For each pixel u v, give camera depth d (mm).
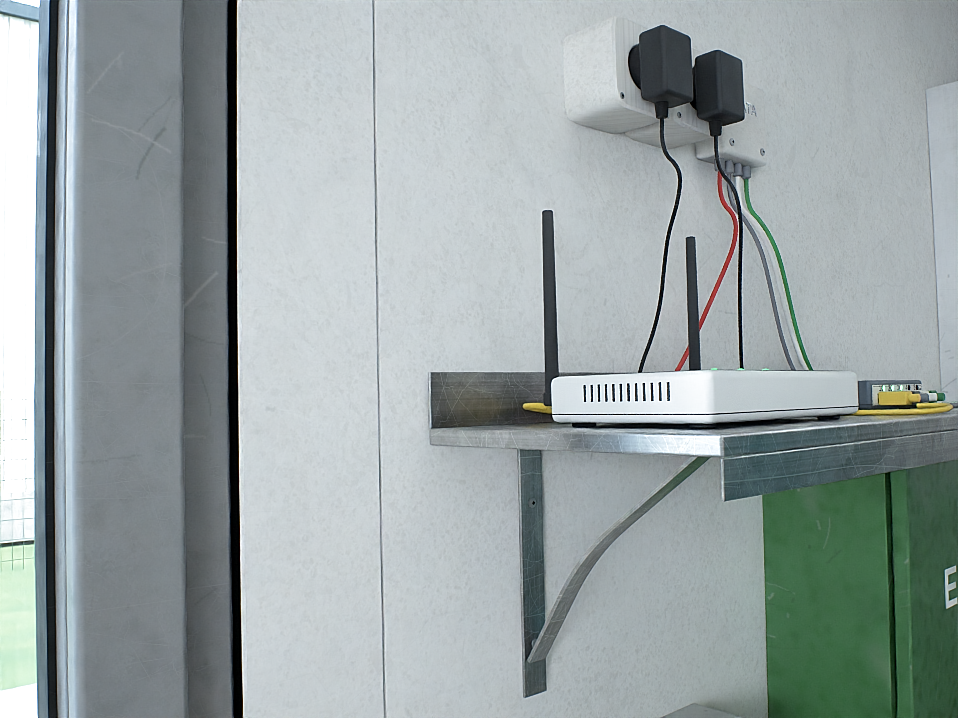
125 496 468
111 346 467
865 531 820
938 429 622
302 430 550
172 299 491
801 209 992
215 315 531
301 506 547
